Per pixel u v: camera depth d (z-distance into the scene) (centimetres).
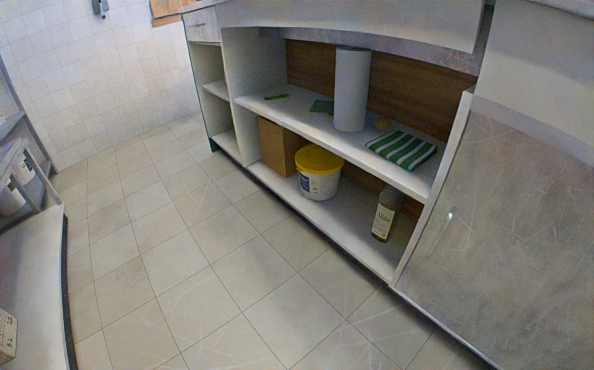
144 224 108.2
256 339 69.6
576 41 17.5
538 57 22.2
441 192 44.8
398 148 63.9
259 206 117.4
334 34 65.9
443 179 42.7
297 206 100.1
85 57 131.0
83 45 126.0
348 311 76.5
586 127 20.5
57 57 116.7
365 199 102.2
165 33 163.2
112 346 62.6
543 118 24.9
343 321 73.9
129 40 147.5
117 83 157.1
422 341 66.0
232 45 87.9
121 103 166.6
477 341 50.3
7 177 55.9
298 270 89.9
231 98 99.8
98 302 74.6
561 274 29.2
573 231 26.1
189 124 196.8
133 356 61.3
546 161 27.0
